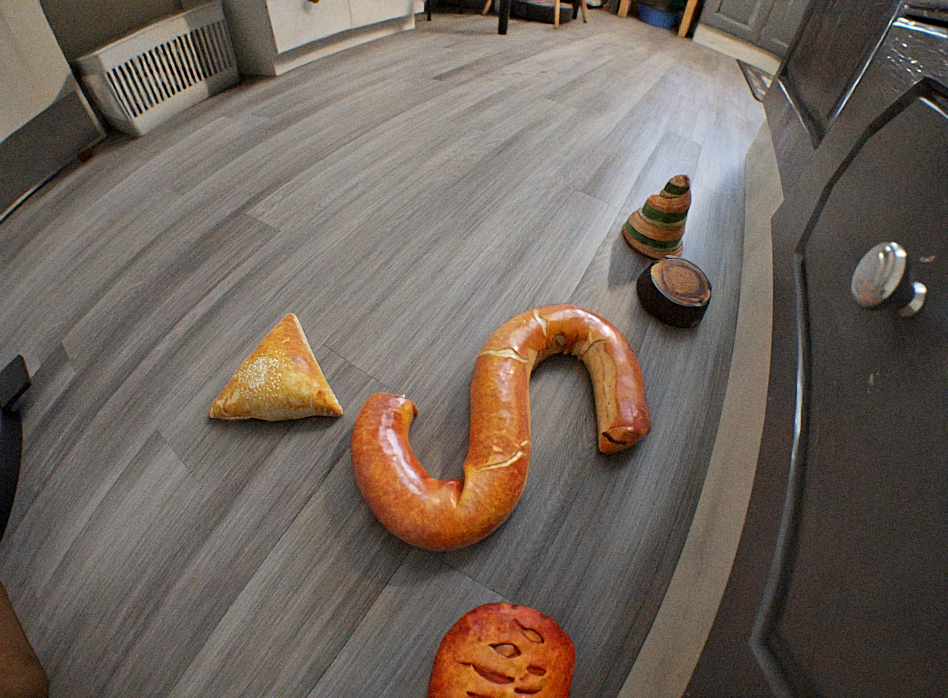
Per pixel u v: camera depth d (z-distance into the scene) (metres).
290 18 0.719
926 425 0.069
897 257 0.084
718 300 0.430
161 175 0.553
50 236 0.465
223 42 0.745
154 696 0.166
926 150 0.090
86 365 0.326
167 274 0.409
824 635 0.069
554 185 0.534
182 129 0.671
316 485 0.289
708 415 0.342
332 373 0.347
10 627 0.138
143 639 0.192
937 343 0.074
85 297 0.383
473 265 0.431
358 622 0.233
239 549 0.252
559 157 0.585
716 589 0.195
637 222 0.451
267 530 0.264
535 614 0.224
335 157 0.559
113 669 0.168
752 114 0.930
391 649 0.224
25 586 0.178
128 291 0.391
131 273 0.409
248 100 0.740
